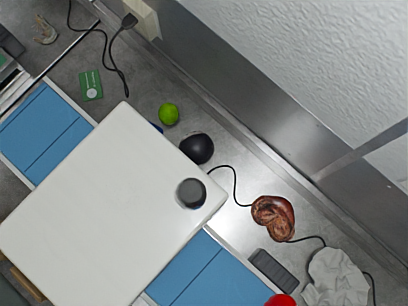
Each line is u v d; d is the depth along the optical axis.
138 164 0.787
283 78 0.730
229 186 1.183
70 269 0.753
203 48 0.895
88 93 1.222
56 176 0.782
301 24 0.557
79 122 1.119
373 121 0.621
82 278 0.751
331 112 0.699
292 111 0.815
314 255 1.124
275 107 0.864
